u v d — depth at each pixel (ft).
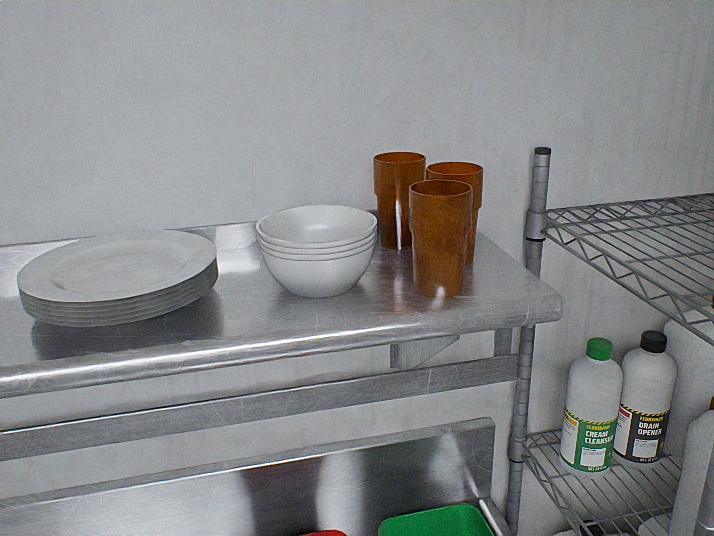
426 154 3.173
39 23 2.589
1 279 2.811
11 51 2.603
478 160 3.249
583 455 3.444
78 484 3.407
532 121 3.238
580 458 3.459
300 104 2.944
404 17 2.907
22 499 3.311
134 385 3.271
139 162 2.875
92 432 2.396
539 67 3.142
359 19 2.866
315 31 2.842
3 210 2.819
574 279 3.654
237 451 3.560
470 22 2.984
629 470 4.337
